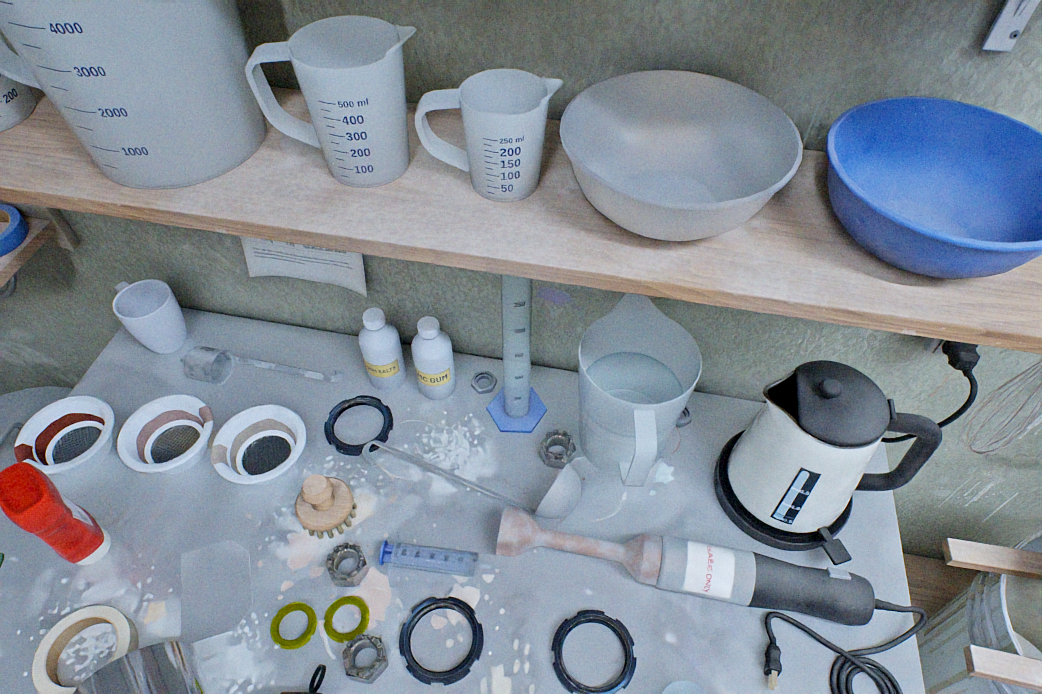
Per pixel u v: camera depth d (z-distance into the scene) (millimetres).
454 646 800
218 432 928
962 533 1204
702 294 572
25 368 1449
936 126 619
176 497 920
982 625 907
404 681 775
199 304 1135
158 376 1051
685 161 663
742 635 810
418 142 698
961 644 952
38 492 744
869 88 639
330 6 685
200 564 859
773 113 601
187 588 840
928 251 513
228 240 994
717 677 780
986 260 504
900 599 838
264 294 1077
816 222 621
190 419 981
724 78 660
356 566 861
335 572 821
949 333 550
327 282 1017
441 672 771
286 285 1048
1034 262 589
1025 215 580
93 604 829
